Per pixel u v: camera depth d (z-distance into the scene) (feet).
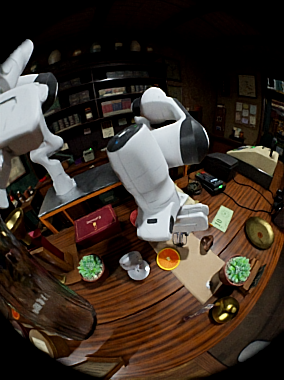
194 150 0.608
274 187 1.605
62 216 4.367
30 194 3.662
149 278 0.901
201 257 0.998
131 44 2.311
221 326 0.364
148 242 1.232
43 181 3.281
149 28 1.705
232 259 0.706
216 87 6.223
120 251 1.160
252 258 0.756
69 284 0.755
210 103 6.937
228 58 3.350
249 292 0.489
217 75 5.391
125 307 0.664
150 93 0.999
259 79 2.811
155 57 3.210
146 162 0.485
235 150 2.198
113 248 1.193
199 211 0.767
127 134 0.452
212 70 5.139
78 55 1.677
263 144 5.406
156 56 3.105
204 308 0.545
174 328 0.468
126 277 0.917
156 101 0.929
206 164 2.224
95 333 0.383
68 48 1.364
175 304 0.665
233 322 0.347
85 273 0.711
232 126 7.118
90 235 1.123
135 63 2.891
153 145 0.499
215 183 1.681
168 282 0.850
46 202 1.974
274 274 1.783
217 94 6.619
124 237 1.309
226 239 1.095
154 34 2.109
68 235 1.336
